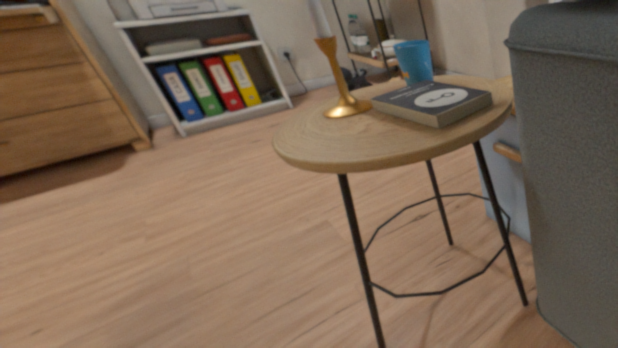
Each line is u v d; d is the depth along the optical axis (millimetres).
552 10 421
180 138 1988
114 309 912
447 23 2449
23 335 859
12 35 1482
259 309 880
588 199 457
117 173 1637
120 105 1751
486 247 1023
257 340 802
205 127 2057
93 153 1877
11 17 1469
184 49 1932
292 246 1087
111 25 1946
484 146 992
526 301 820
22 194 1515
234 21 2295
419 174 1434
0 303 958
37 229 1267
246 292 933
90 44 1720
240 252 1078
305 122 604
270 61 2185
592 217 466
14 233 1254
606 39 352
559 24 396
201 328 841
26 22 1498
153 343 814
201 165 1652
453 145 504
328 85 2811
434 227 1122
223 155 1737
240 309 884
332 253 1046
